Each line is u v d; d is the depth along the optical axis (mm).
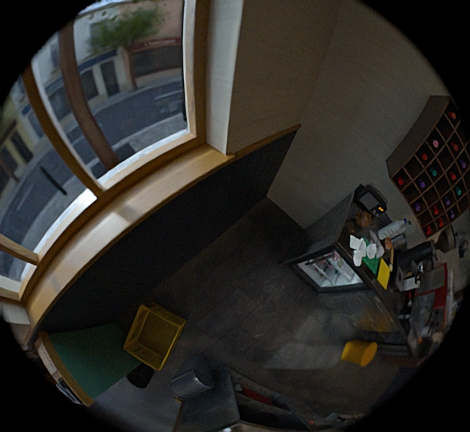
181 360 841
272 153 969
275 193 1720
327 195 1155
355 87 417
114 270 516
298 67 402
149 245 640
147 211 445
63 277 259
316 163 1061
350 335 943
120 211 432
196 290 1261
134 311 1041
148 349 838
